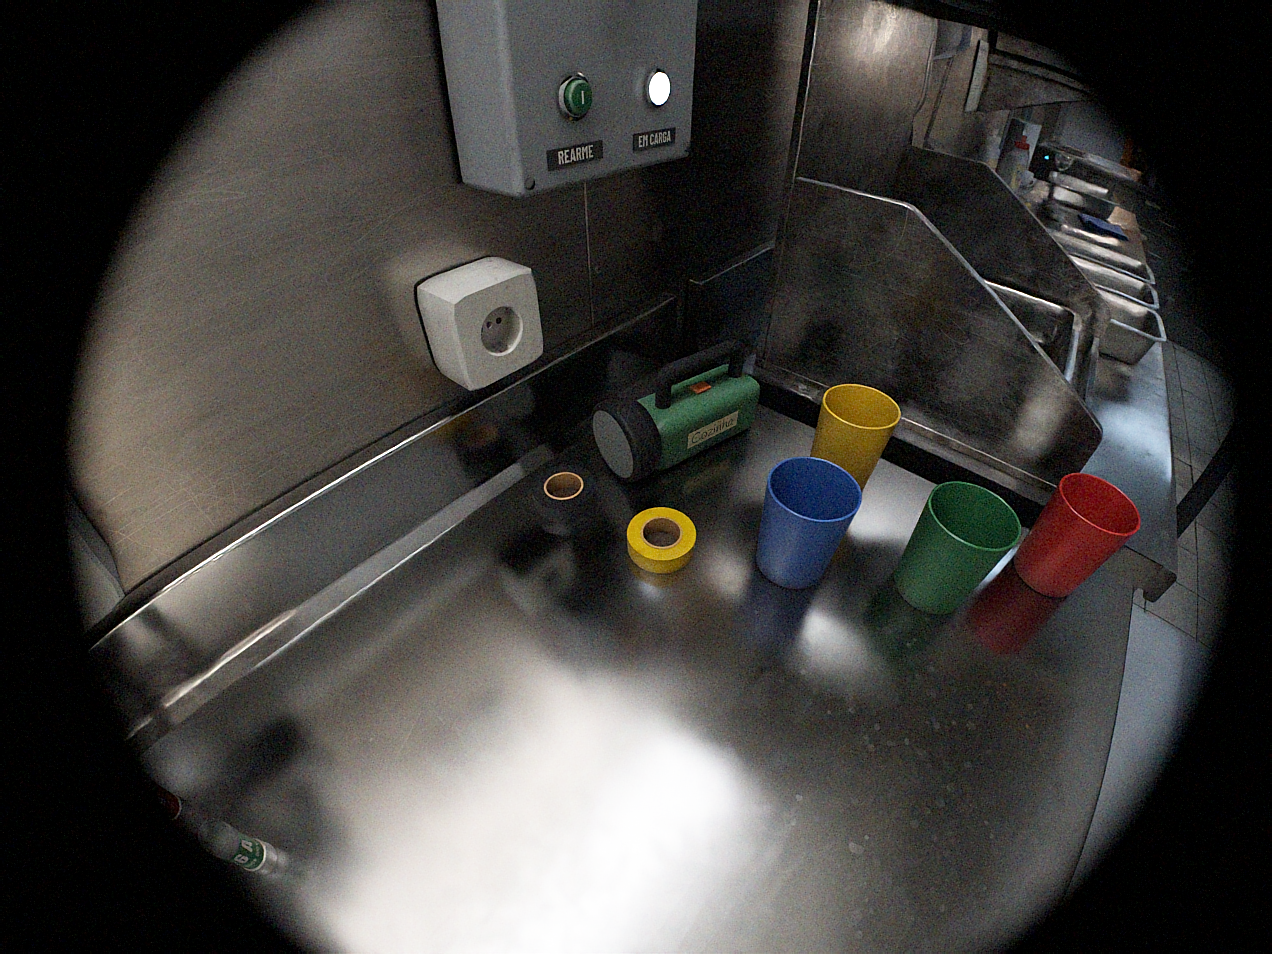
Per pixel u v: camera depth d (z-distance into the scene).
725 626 0.410
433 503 0.467
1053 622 0.412
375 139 0.306
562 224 0.463
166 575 0.309
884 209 0.489
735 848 0.297
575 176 0.361
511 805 0.312
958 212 0.760
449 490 0.476
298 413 0.352
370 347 0.374
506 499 0.507
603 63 0.330
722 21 0.486
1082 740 0.336
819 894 0.277
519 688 0.369
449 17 0.281
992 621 0.414
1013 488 0.533
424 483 0.448
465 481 0.487
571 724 0.352
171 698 0.328
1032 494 0.527
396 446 0.410
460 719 0.351
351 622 0.403
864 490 0.527
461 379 0.407
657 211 0.557
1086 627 0.407
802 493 0.441
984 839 0.294
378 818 0.300
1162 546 0.473
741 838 0.301
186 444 0.298
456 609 0.416
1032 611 0.420
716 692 0.371
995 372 0.503
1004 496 0.540
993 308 0.472
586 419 0.587
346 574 0.421
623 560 0.456
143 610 0.292
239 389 0.312
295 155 0.274
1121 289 0.913
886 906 0.270
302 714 0.345
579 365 0.540
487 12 0.263
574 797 0.317
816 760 0.336
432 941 0.253
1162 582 0.462
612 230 0.517
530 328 0.429
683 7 0.354
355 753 0.329
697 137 0.548
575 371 0.539
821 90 0.488
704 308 0.685
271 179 0.270
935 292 0.501
